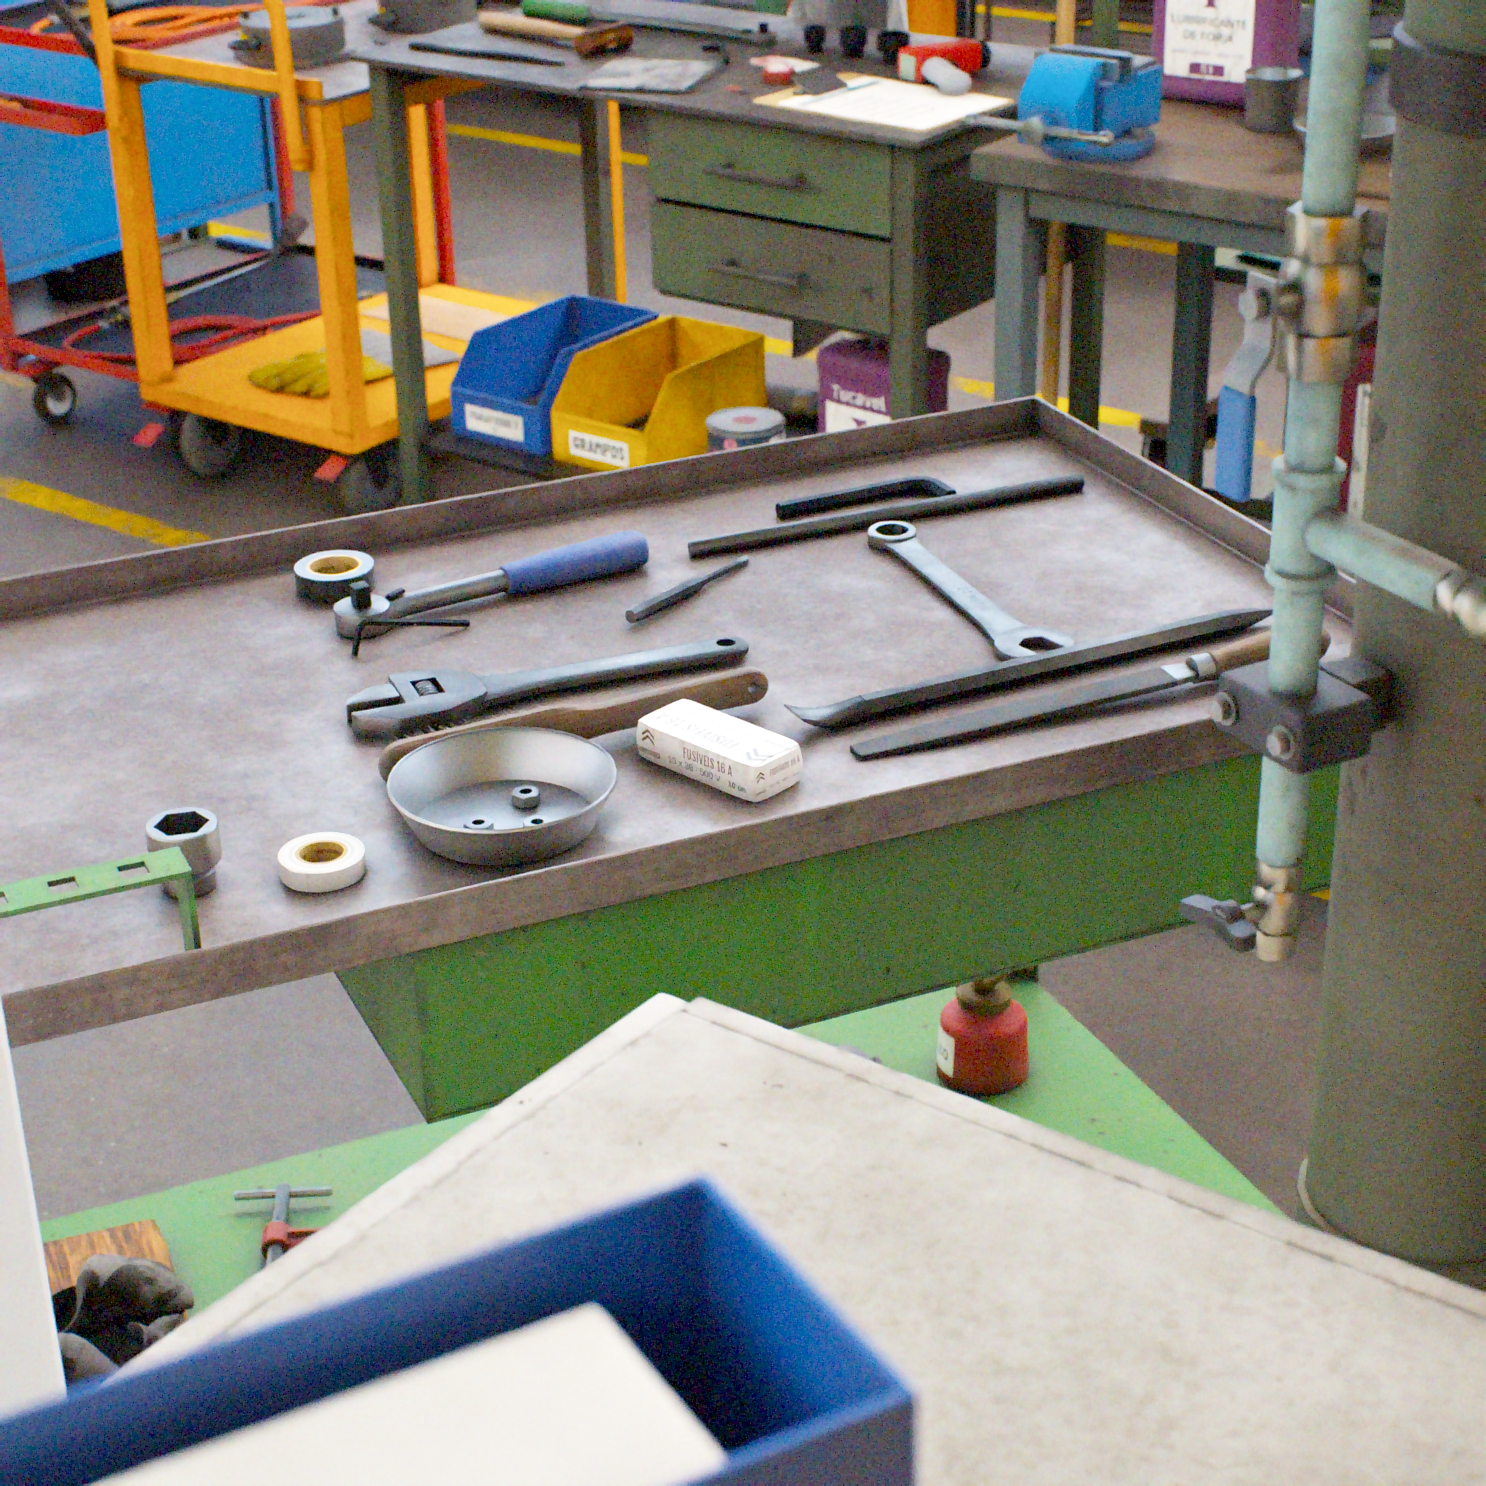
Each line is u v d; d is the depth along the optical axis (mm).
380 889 1680
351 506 4817
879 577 2106
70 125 4818
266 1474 458
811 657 1975
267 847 1733
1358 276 1082
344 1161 2373
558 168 7129
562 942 1670
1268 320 1082
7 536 4868
